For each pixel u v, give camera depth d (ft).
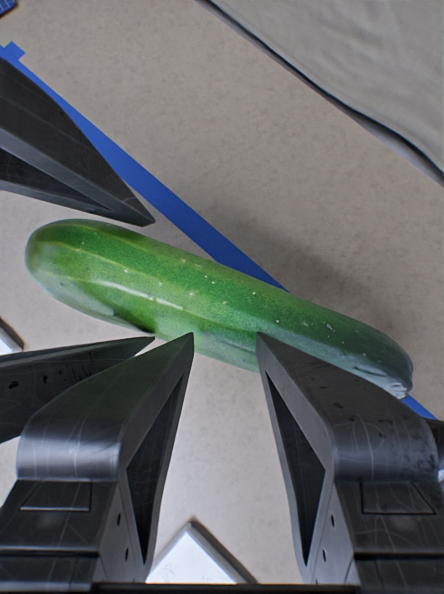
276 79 1.126
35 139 0.353
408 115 1.009
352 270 1.011
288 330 0.488
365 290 0.999
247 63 1.140
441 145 1.002
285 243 1.030
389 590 0.177
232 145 1.090
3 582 0.181
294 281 1.010
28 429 0.231
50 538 0.196
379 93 1.005
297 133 1.091
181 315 0.489
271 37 1.111
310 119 1.098
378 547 0.191
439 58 0.836
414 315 0.983
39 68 1.158
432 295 0.992
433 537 0.195
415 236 1.023
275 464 0.926
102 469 0.224
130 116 1.118
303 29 1.002
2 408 0.309
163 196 1.066
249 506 0.910
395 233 1.026
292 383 0.306
